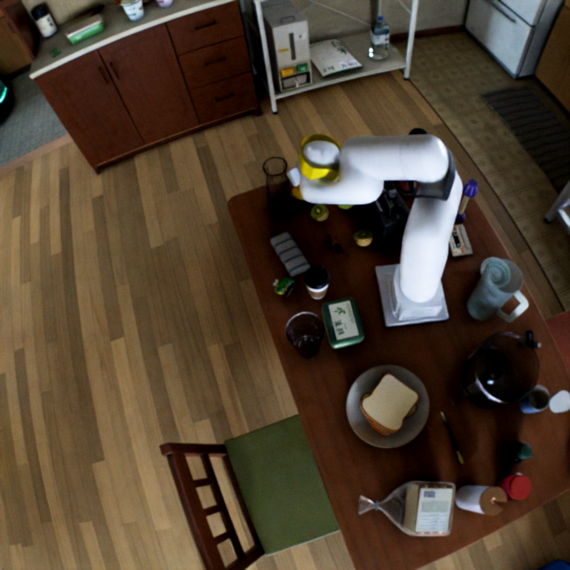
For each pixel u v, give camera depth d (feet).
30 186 8.105
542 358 3.329
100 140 7.136
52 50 5.572
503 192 6.726
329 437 3.314
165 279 6.731
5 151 8.814
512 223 6.454
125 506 5.276
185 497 2.949
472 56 8.378
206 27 5.781
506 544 4.446
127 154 7.908
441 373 3.417
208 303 6.469
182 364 6.103
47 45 5.720
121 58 5.845
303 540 3.710
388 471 3.136
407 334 3.600
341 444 3.278
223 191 7.336
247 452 4.159
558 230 6.296
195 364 6.083
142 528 5.122
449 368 3.425
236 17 5.884
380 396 3.255
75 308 6.703
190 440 5.619
